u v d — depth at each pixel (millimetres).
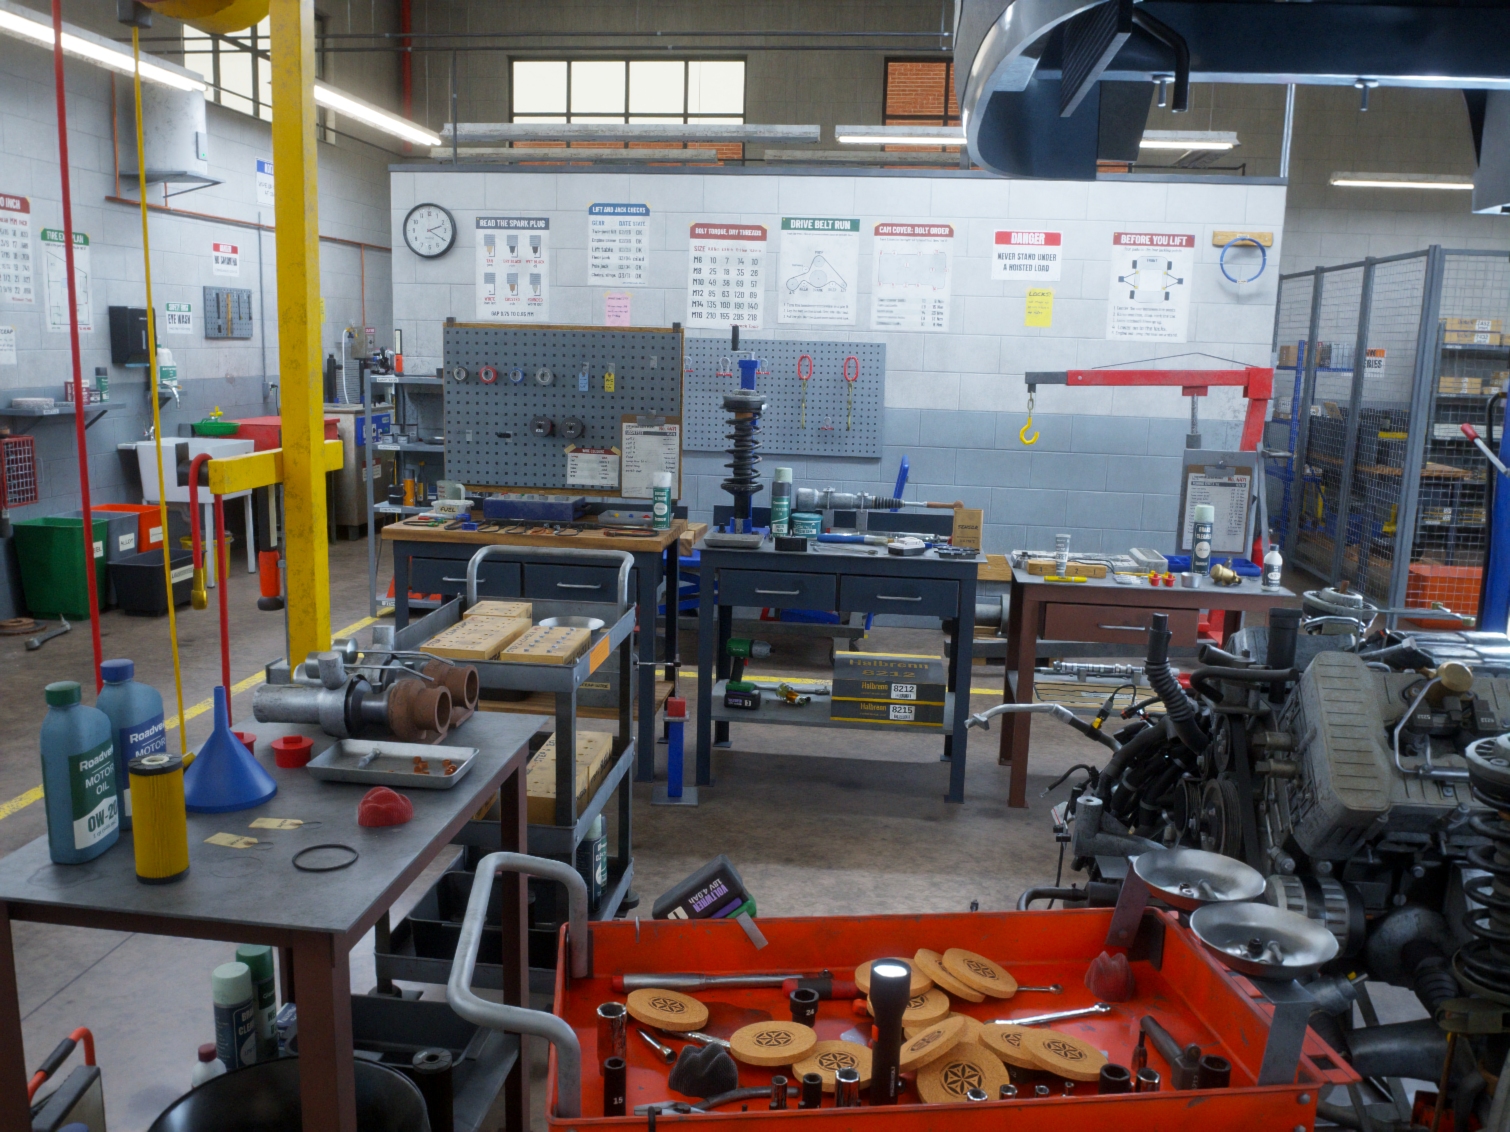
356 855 1669
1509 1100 1569
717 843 3927
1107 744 2699
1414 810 1908
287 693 2127
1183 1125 1270
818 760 4738
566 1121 1190
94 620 2363
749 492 4483
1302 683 2047
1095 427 6690
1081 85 2135
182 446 2209
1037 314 6620
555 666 2473
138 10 2374
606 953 1611
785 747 4880
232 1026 2124
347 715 2094
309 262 2304
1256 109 10527
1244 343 6523
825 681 5848
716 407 6890
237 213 8668
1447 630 7323
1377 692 2010
